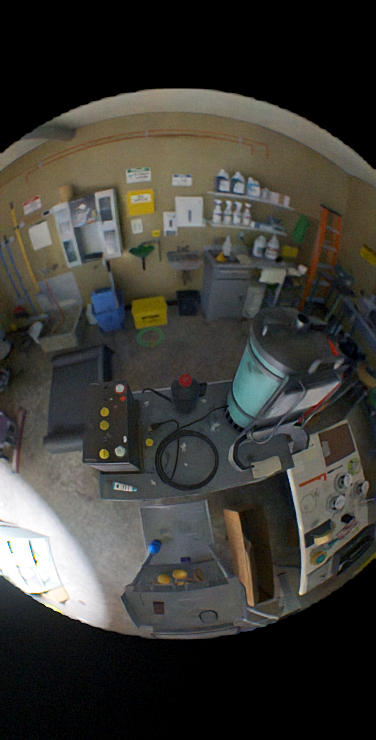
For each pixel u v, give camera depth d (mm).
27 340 2528
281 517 1186
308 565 426
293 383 413
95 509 1272
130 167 1242
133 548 1071
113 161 1130
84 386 1902
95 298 1993
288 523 1115
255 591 456
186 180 1460
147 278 2454
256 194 1420
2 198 888
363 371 1362
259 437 725
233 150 1104
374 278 1523
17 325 2542
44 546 853
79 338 2393
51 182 1093
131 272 2343
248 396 639
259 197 1562
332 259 2106
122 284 2461
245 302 2567
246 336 2480
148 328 2553
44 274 1875
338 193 1254
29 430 1672
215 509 1307
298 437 718
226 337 2466
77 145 768
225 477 742
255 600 384
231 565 943
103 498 675
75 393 1849
